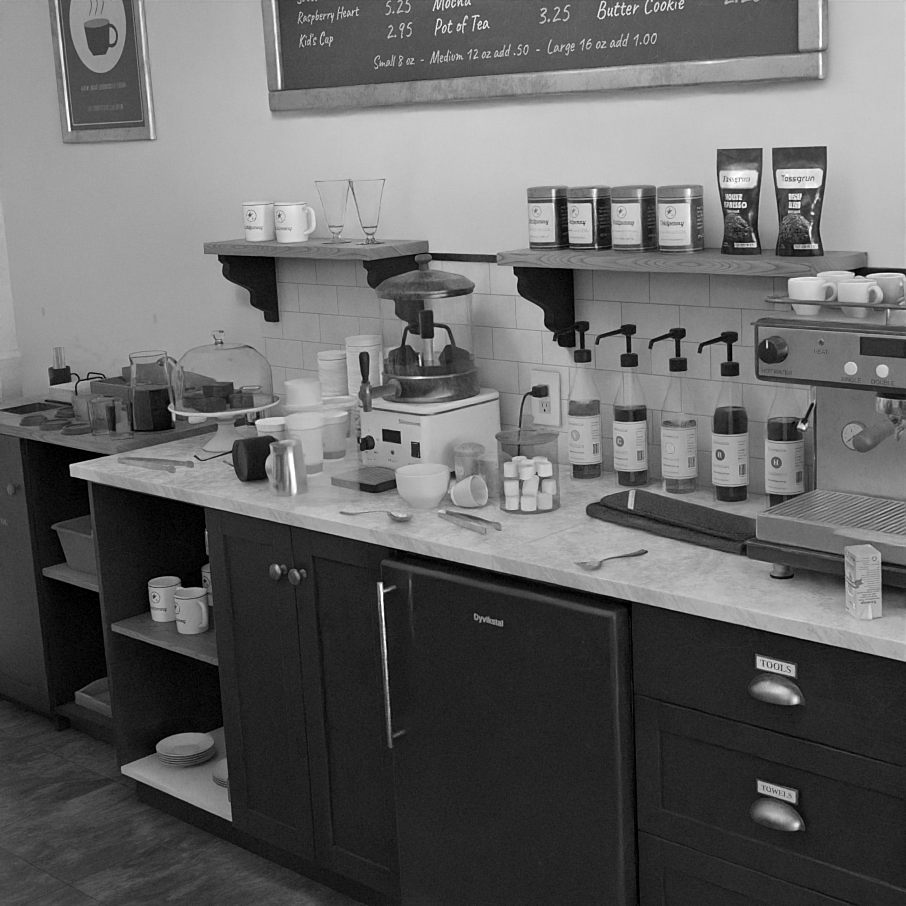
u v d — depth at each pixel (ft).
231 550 11.358
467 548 9.515
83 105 15.061
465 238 11.897
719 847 8.638
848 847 8.066
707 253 9.966
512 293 11.629
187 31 13.765
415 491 10.431
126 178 14.828
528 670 9.241
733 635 8.290
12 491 14.377
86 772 14.000
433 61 11.700
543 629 9.090
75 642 14.986
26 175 16.043
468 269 11.896
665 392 10.810
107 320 15.513
